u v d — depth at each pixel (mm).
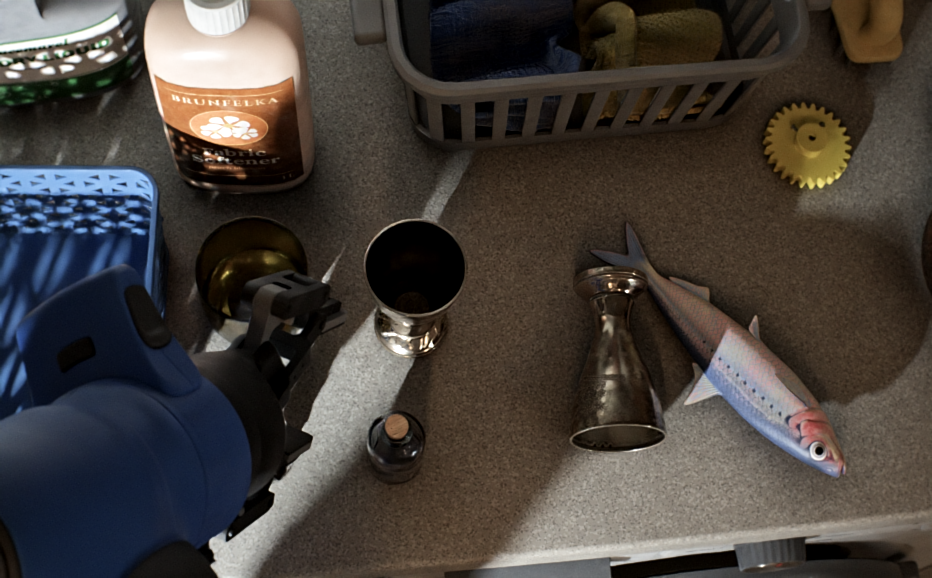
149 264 971
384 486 1051
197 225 1104
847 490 1072
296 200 1116
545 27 1130
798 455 1051
